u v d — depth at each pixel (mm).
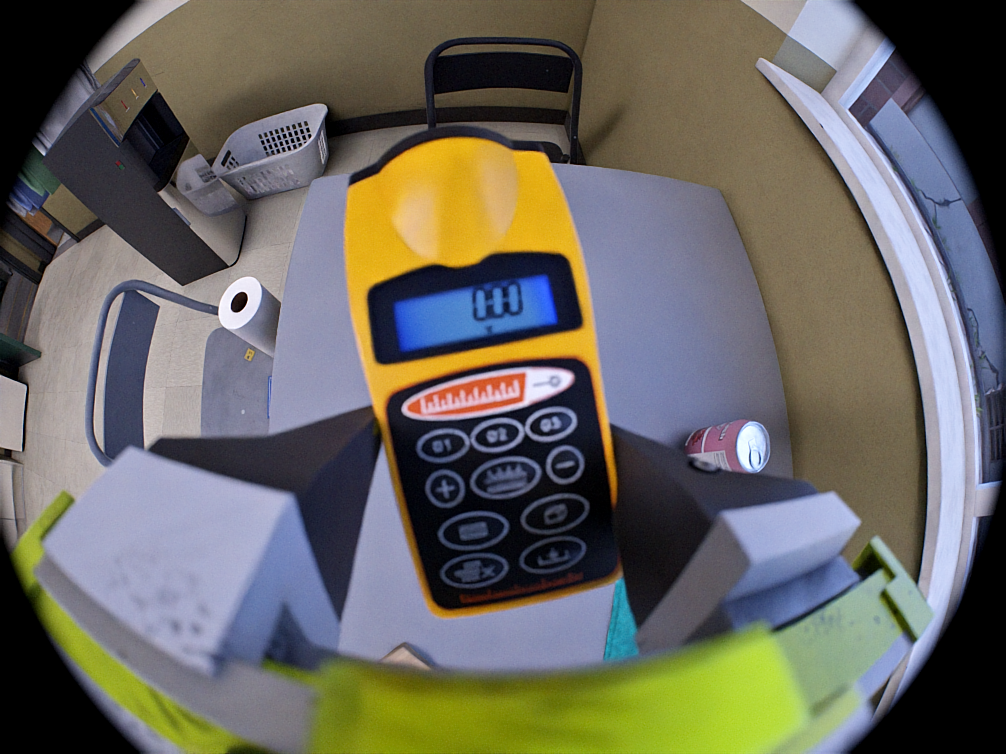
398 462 85
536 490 86
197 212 923
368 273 88
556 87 744
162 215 805
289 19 731
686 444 405
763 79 336
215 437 54
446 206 85
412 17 886
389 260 88
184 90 822
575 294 90
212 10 501
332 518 57
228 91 965
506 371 88
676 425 428
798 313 423
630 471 81
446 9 868
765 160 418
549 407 88
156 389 1104
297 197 1358
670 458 74
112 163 479
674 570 55
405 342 89
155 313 543
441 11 875
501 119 1507
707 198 536
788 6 179
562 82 725
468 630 355
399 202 87
